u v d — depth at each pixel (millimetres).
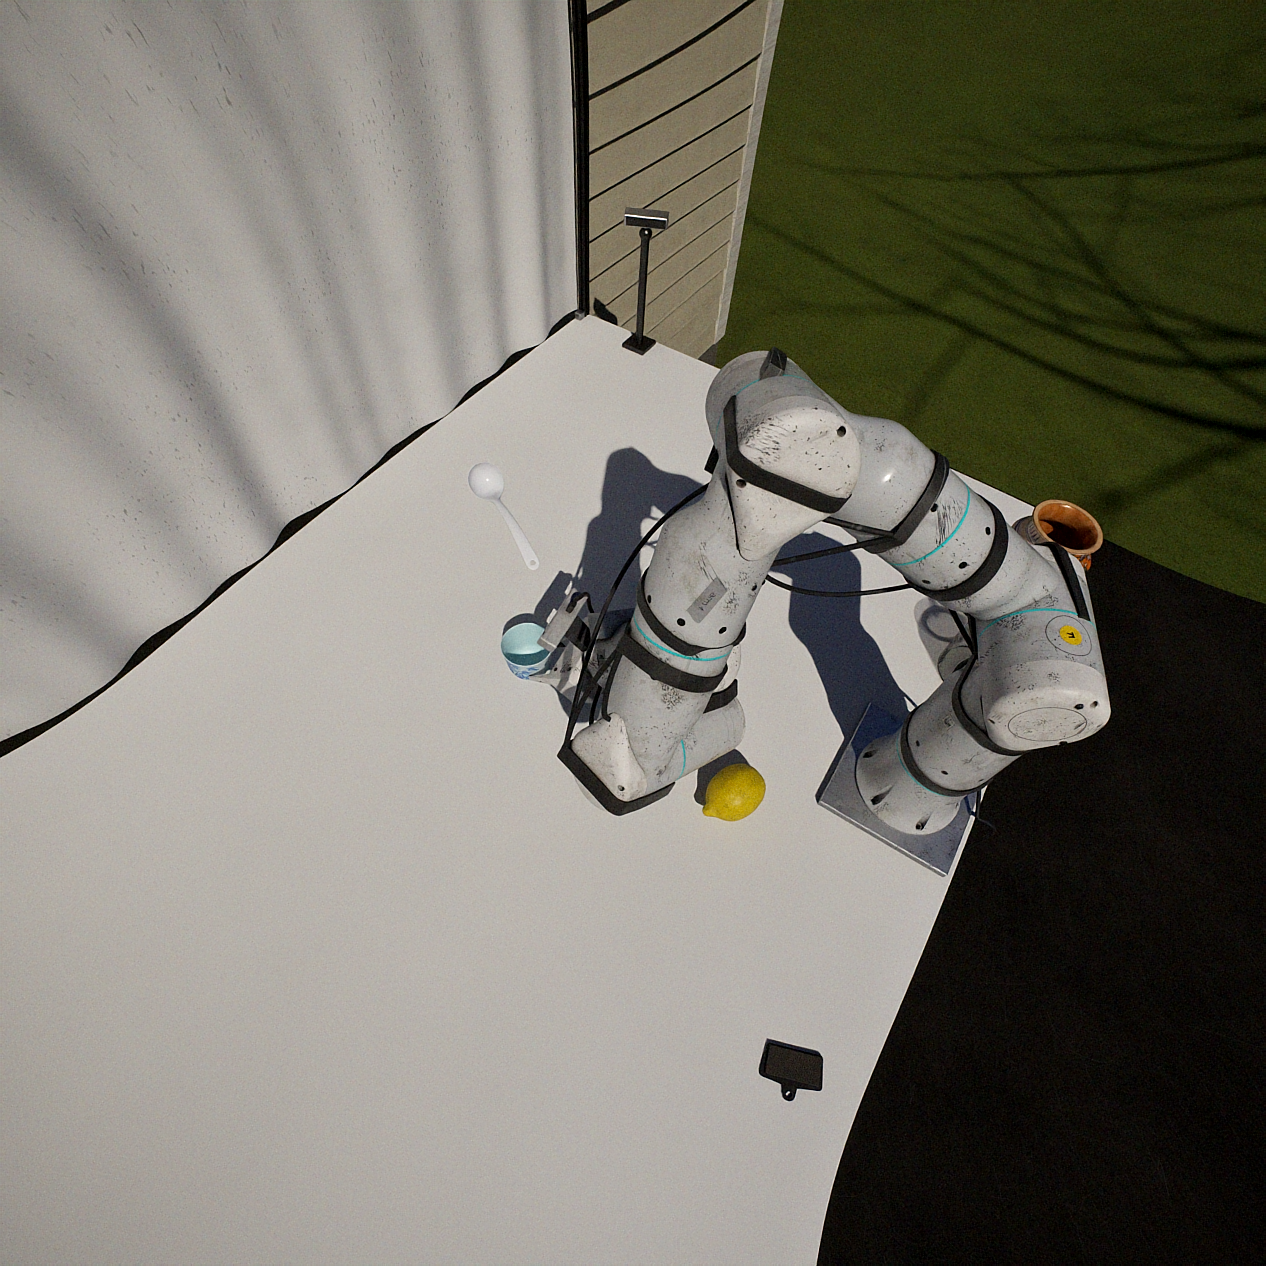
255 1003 804
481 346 1429
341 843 921
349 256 1038
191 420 941
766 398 495
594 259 1812
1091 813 1953
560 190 1392
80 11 745
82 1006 803
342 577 1172
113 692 1023
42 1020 800
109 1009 800
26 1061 784
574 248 1535
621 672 659
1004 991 1671
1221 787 2025
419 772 985
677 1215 719
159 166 799
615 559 1230
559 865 923
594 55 1422
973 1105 1534
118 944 834
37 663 936
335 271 1030
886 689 1109
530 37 1121
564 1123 757
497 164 1204
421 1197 717
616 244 1864
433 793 969
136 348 838
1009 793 1977
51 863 885
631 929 883
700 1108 773
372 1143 737
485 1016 815
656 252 2074
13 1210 736
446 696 1056
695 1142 753
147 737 986
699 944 877
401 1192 718
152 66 774
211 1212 718
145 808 927
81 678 993
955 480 603
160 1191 728
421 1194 718
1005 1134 1513
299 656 1080
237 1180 726
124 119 774
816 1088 787
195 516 1036
